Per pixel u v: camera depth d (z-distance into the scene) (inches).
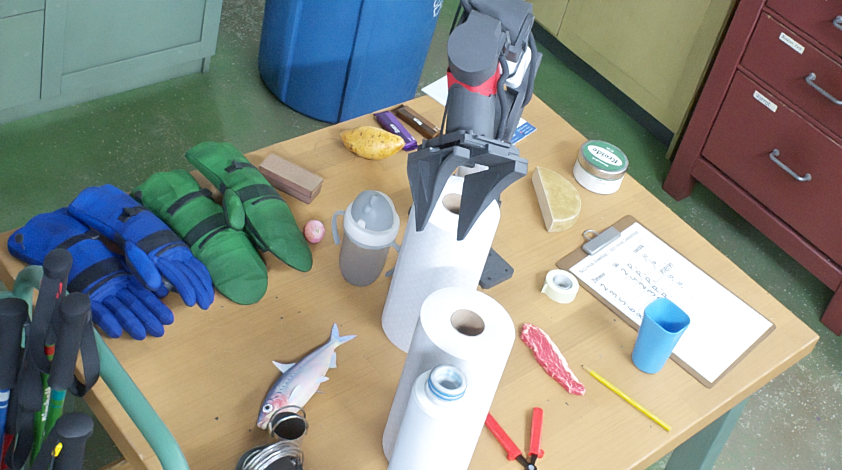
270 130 133.88
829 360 127.00
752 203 134.53
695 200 143.34
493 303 61.97
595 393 71.90
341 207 79.24
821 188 127.53
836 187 126.18
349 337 70.41
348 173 82.12
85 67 125.88
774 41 127.45
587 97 155.01
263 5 153.09
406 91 138.93
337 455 63.84
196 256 70.99
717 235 139.08
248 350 67.91
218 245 70.98
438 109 90.53
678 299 80.13
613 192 87.62
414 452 55.77
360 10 127.94
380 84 134.83
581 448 68.33
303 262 72.00
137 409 51.56
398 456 56.80
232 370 66.52
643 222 85.96
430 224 65.78
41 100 125.65
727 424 84.12
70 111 128.07
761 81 129.79
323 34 130.30
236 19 149.16
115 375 52.61
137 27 127.61
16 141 122.43
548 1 155.68
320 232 75.48
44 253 67.61
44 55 120.97
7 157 120.31
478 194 56.89
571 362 73.41
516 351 72.99
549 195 83.69
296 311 71.10
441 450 55.42
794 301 133.19
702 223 140.15
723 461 112.34
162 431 50.91
